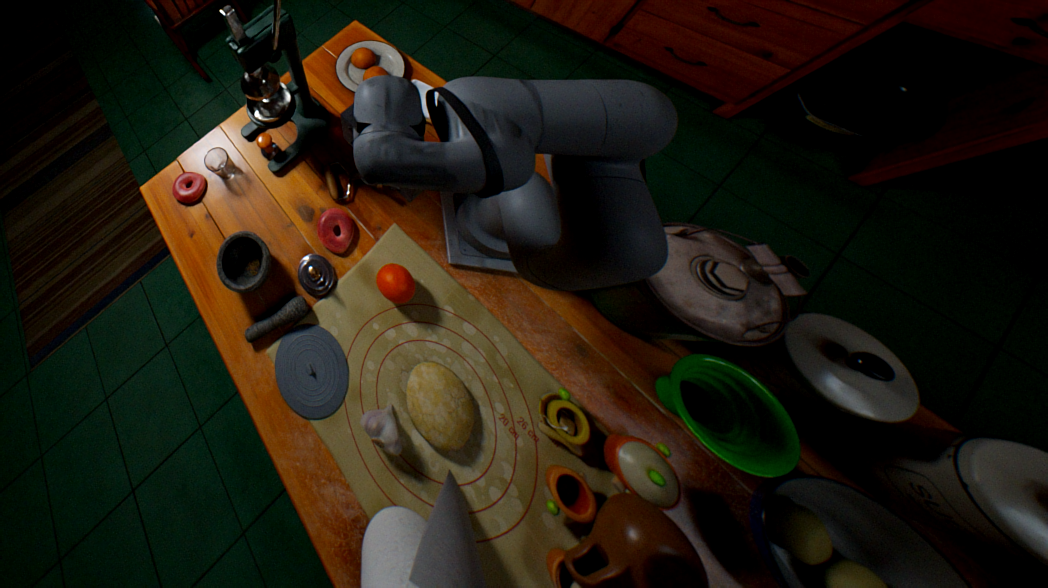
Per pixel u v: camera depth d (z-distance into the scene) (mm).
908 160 1195
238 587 1163
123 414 1491
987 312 1104
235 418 1397
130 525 1303
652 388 608
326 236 841
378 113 387
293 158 975
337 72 1091
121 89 2532
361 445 654
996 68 1237
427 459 625
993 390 1027
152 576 1221
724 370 533
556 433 595
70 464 1442
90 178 2173
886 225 1259
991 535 408
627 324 628
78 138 2371
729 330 486
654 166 1519
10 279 1943
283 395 717
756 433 508
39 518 1374
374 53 1116
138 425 1458
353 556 587
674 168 1498
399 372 696
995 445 419
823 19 1141
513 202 565
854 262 1229
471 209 742
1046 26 865
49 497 1402
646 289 542
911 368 1081
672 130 325
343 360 723
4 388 1654
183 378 1509
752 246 472
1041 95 1037
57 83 2723
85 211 2056
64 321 1748
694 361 542
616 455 537
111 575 1246
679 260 530
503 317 704
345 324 759
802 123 1384
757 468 477
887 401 451
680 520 531
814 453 535
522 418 624
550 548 545
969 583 417
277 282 834
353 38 1174
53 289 1850
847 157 1384
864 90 1348
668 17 1472
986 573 457
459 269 764
